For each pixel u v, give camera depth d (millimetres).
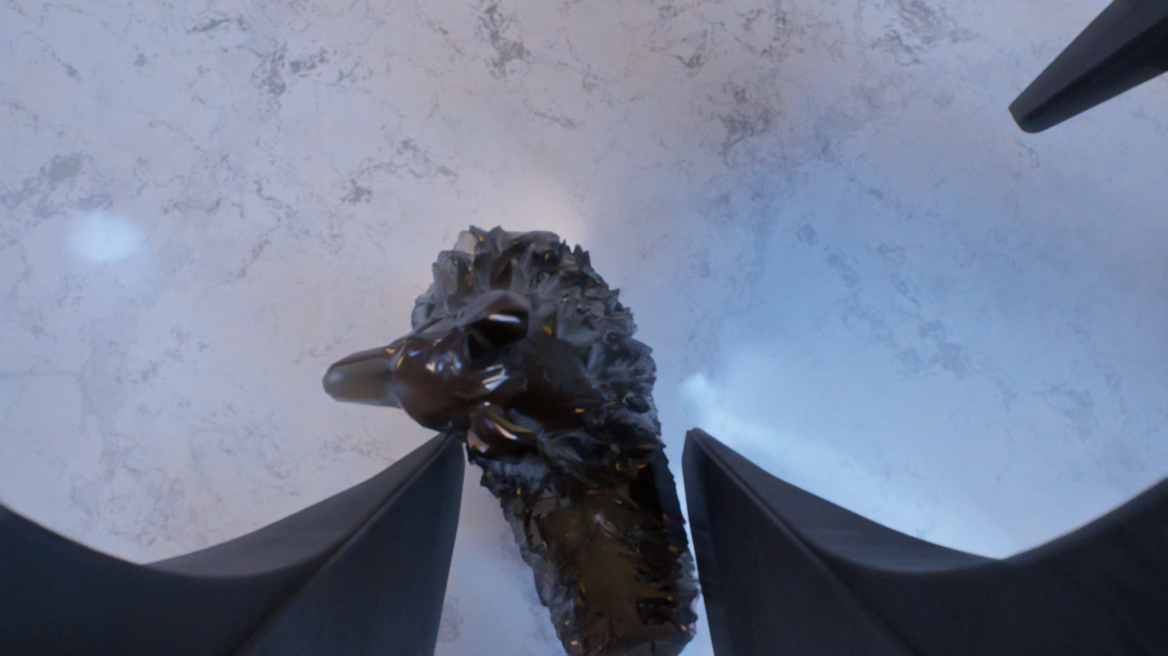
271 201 236
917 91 252
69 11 242
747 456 230
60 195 233
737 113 248
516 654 218
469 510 224
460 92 244
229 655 55
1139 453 236
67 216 232
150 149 236
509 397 94
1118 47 76
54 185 233
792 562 80
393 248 235
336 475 224
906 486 231
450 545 133
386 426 227
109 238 231
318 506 91
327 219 236
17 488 219
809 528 82
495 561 222
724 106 248
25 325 226
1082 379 239
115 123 237
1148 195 250
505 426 92
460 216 238
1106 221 248
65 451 221
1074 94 82
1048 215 247
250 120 239
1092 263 246
